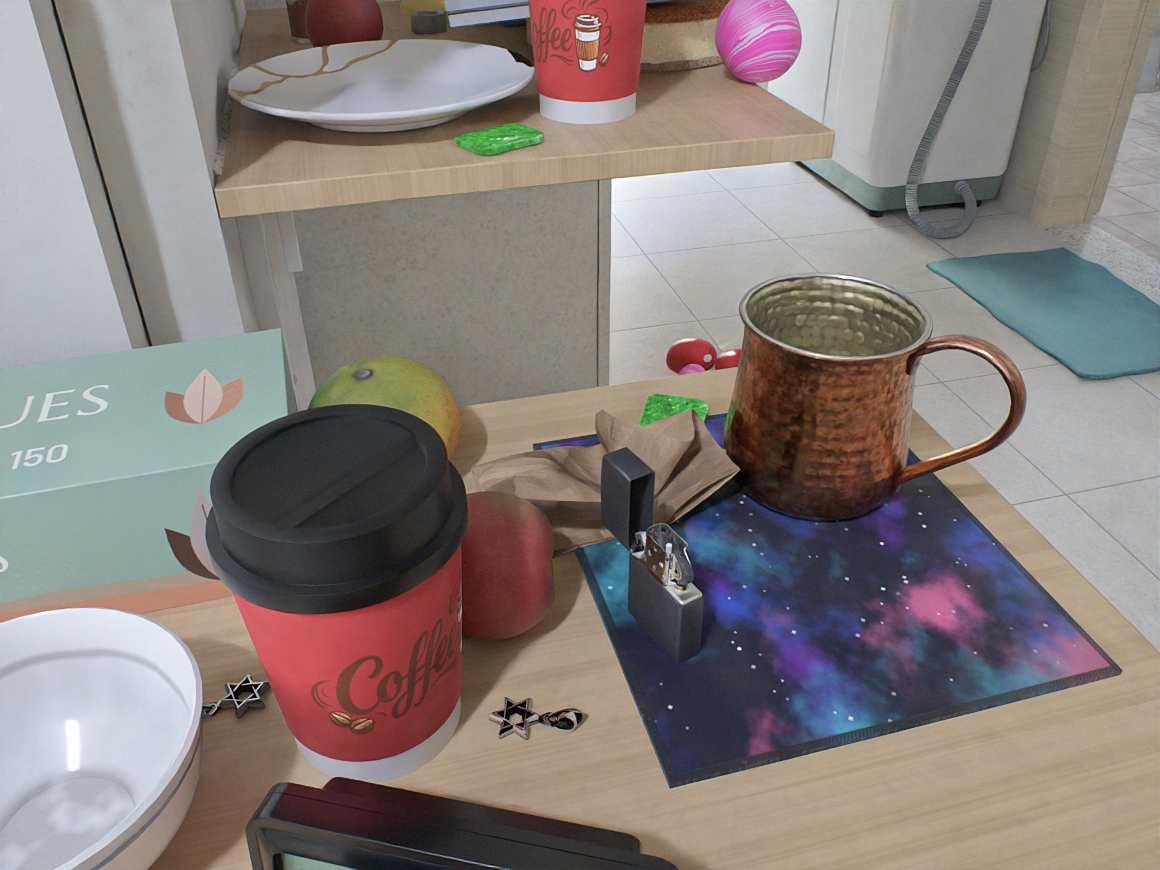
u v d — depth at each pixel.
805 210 2.820
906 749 0.362
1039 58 2.611
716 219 2.766
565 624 0.418
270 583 0.289
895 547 0.454
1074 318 2.222
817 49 2.844
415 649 0.318
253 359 0.465
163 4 0.481
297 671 0.312
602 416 0.472
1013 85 2.595
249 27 0.918
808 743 0.361
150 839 0.288
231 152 0.593
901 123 2.574
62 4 0.469
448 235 1.232
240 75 0.656
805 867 0.322
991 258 2.496
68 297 0.510
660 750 0.359
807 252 2.564
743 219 2.764
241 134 0.624
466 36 0.868
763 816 0.339
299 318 1.145
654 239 2.647
